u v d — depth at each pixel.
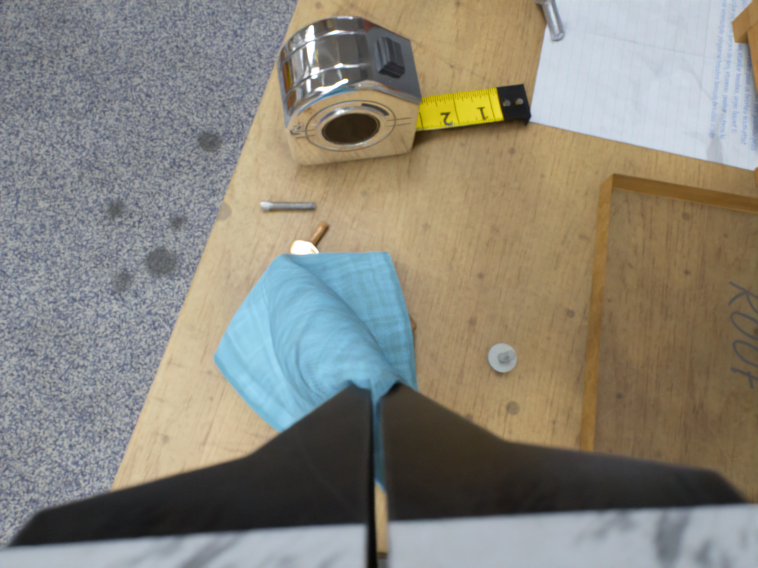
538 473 0.059
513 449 0.066
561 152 0.360
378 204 0.345
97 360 1.190
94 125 1.339
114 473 1.131
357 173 0.351
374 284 0.309
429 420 0.080
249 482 0.061
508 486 0.056
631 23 0.388
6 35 1.396
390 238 0.340
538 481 0.057
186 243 1.268
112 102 1.357
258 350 0.299
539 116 0.366
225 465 0.067
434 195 0.348
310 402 0.195
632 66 0.379
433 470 0.061
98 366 1.187
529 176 0.354
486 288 0.333
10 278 1.231
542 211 0.348
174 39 1.412
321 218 0.342
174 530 0.053
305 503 0.056
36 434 1.146
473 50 0.378
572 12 0.389
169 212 1.286
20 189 1.288
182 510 0.056
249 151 0.352
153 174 1.311
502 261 0.338
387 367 0.112
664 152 0.362
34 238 1.258
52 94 1.357
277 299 0.231
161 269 1.249
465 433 0.073
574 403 0.317
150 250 1.260
